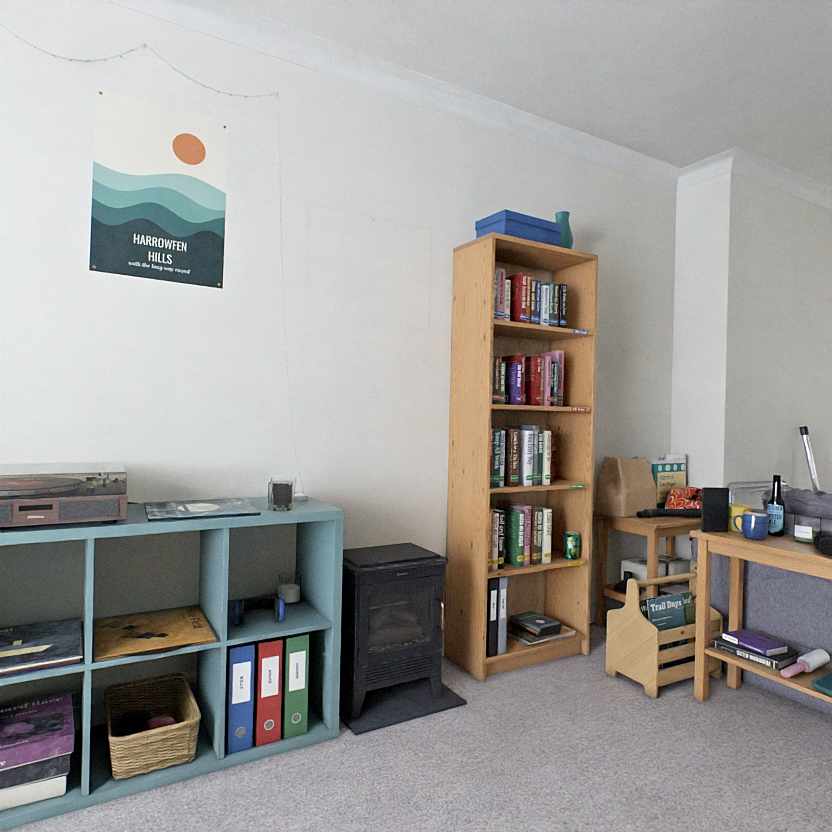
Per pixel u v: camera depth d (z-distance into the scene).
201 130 2.053
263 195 2.167
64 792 1.551
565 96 2.550
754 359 3.220
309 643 2.078
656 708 2.151
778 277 3.329
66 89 1.849
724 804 1.623
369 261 2.388
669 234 3.336
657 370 3.299
